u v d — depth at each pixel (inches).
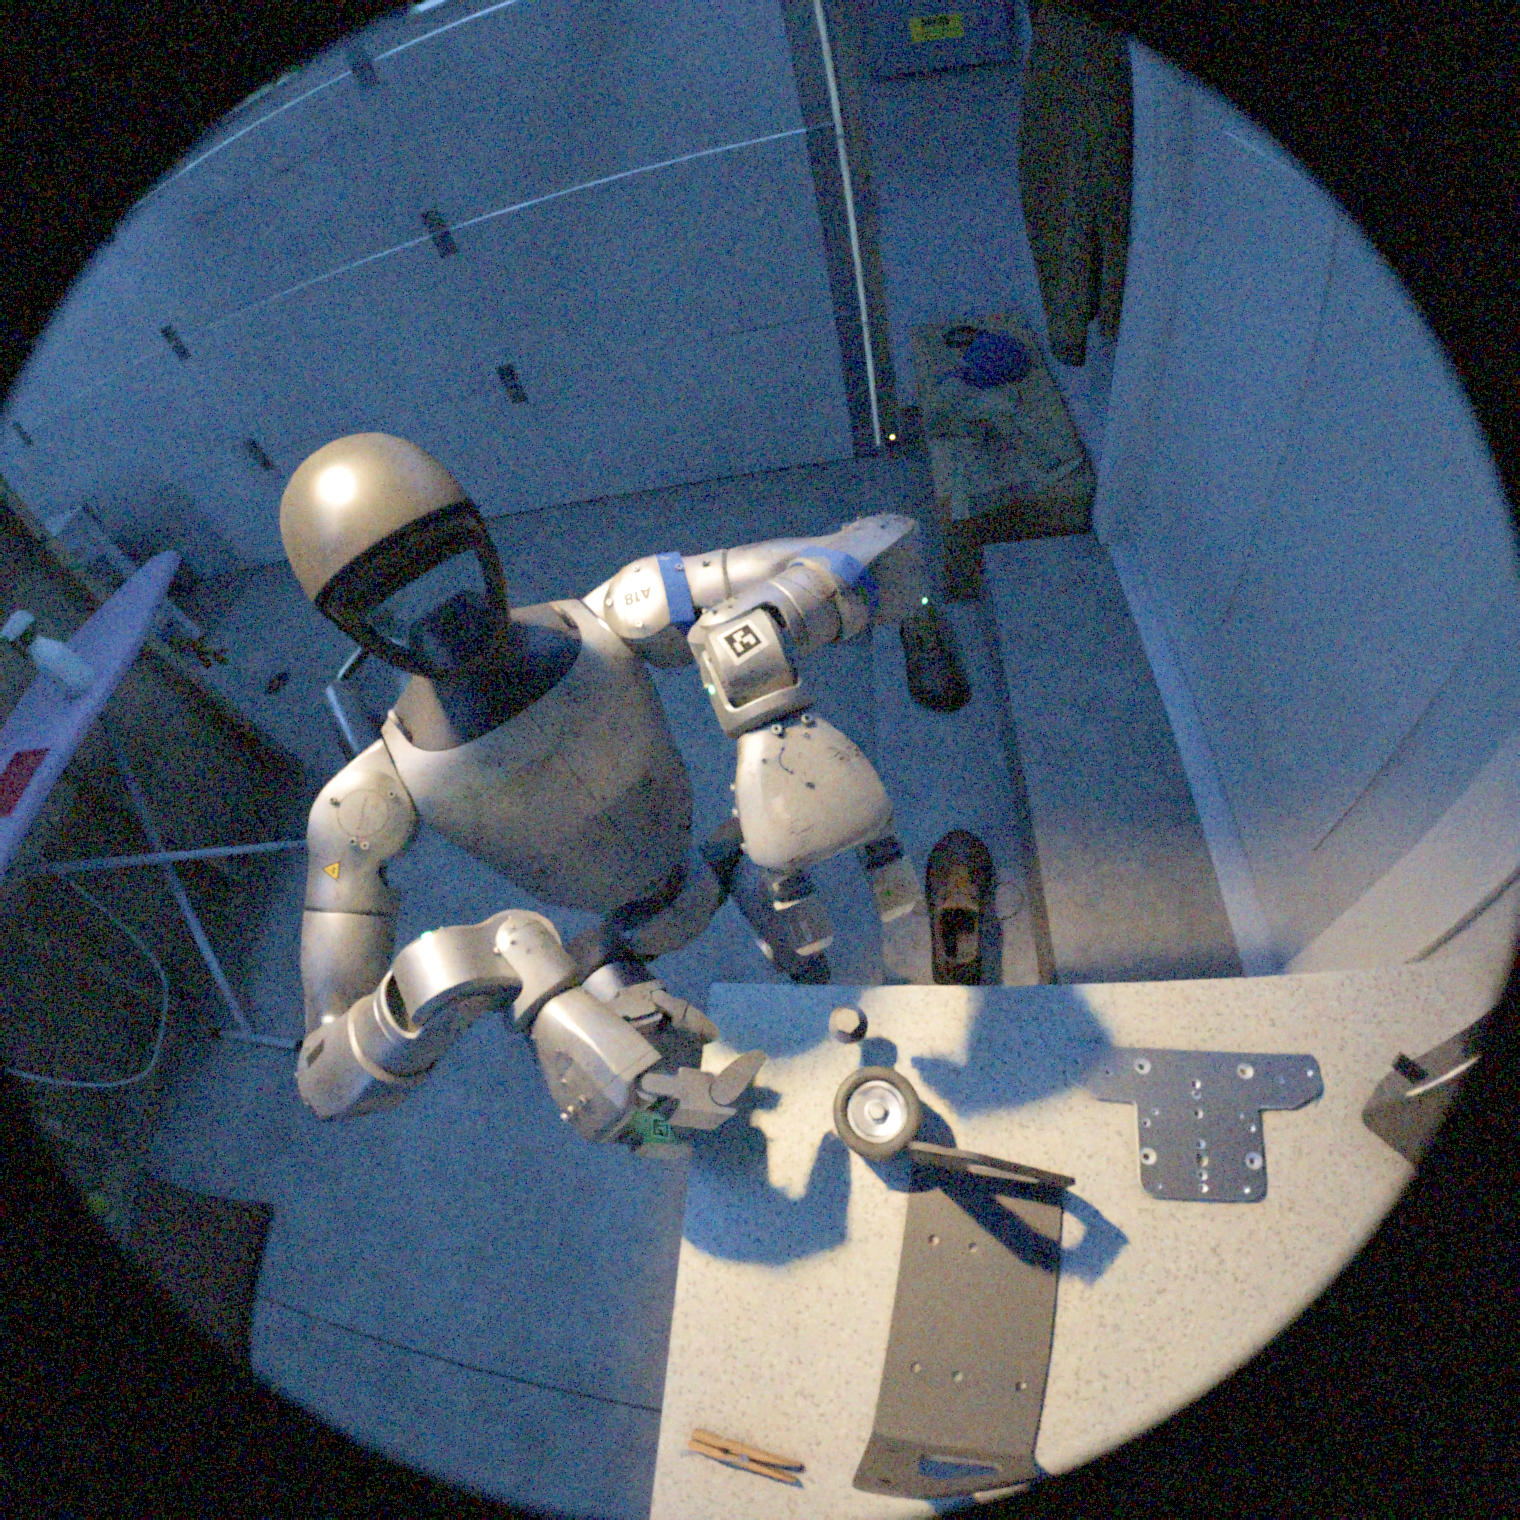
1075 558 59.31
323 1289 49.96
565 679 20.38
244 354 91.78
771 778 15.40
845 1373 15.67
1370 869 27.75
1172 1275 15.15
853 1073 18.56
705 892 31.47
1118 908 41.35
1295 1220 14.95
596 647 20.90
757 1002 22.06
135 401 97.94
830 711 73.46
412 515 14.28
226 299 84.90
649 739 22.69
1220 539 40.72
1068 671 52.54
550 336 88.62
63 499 114.71
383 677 95.66
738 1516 13.85
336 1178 55.60
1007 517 63.85
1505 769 16.57
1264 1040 17.77
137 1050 64.97
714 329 86.43
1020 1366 14.74
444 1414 42.89
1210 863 41.43
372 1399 44.00
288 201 74.59
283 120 66.18
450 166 71.91
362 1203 53.88
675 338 87.79
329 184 73.21
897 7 54.94
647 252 79.27
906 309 83.99
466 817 20.35
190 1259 48.97
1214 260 35.43
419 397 96.88
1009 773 55.92
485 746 19.78
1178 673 49.82
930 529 86.93
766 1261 17.68
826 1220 17.97
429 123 68.01
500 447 103.02
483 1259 49.55
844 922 59.50
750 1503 14.05
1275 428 32.44
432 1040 16.10
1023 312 81.80
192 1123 61.40
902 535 19.05
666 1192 50.02
